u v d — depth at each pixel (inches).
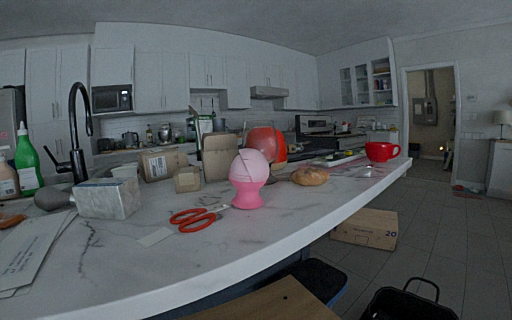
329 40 123.00
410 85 179.00
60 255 5.90
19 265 4.24
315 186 15.53
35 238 6.38
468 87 74.51
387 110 125.98
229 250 7.69
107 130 87.14
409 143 184.23
